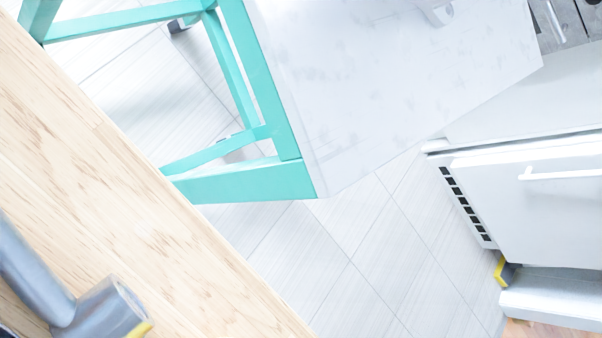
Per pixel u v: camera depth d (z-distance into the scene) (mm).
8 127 238
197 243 299
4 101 237
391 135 413
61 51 1079
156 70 1223
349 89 383
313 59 360
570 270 2136
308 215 1515
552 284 2135
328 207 1574
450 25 488
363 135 390
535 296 2119
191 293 294
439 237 1963
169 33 1254
